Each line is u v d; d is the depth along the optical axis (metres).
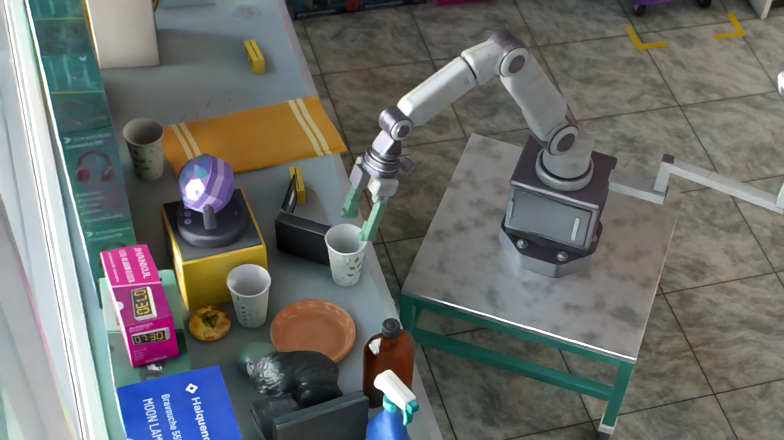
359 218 2.534
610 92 3.675
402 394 1.971
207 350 2.306
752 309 3.257
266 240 2.473
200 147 2.589
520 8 3.847
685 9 3.939
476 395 2.999
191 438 1.950
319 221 2.518
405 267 3.201
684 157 3.554
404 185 3.365
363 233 2.317
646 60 3.776
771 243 3.401
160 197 2.505
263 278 2.306
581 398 3.030
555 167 2.590
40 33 2.095
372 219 2.293
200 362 2.289
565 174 2.596
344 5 3.710
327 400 2.124
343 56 3.629
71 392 2.256
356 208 2.355
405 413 1.993
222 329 2.319
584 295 2.750
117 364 2.097
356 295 2.421
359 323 2.383
